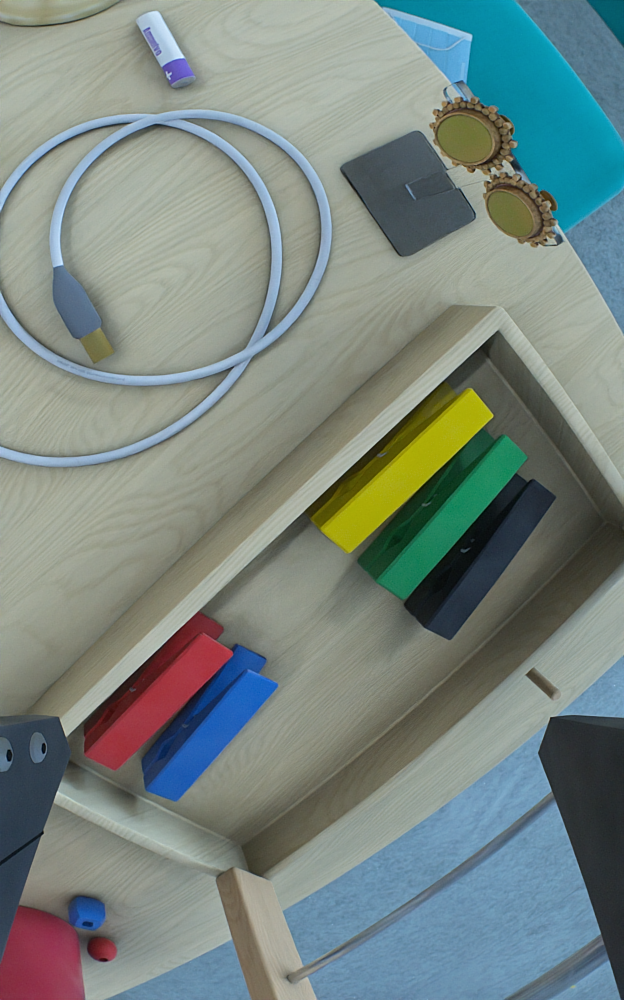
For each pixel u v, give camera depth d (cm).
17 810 9.2
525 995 17.1
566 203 56.9
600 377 31.5
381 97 23.7
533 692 37.8
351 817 32.0
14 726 9.5
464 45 47.2
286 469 27.2
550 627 31.6
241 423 27.4
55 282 22.4
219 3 20.1
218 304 25.4
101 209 22.7
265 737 32.5
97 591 28.2
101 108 21.0
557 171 55.1
